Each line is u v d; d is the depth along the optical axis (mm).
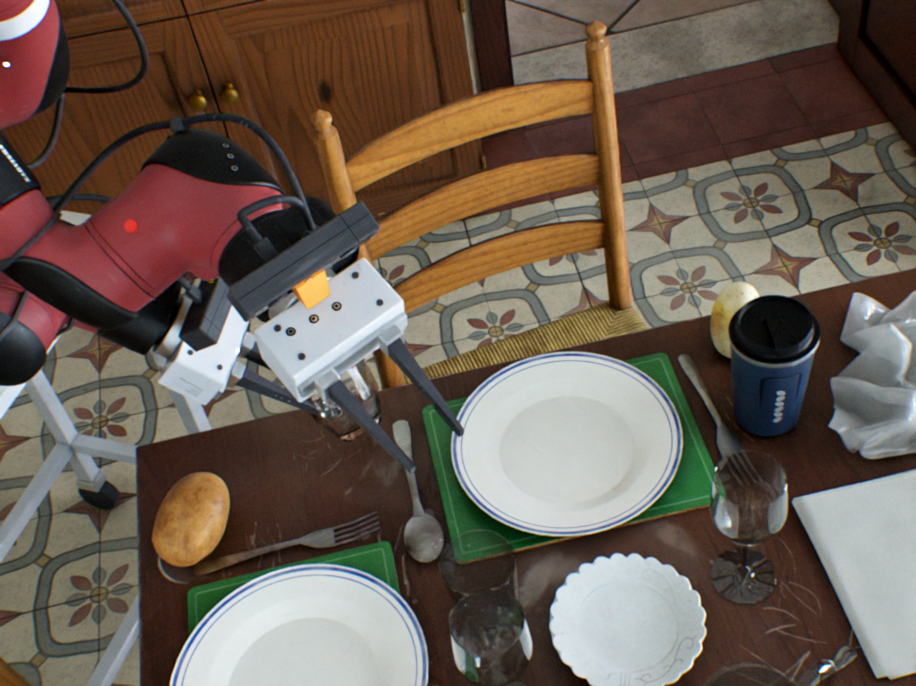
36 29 1357
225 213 1043
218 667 1259
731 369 1355
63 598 2273
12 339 1140
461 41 2428
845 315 1489
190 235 1058
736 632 1241
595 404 1430
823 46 3051
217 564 1355
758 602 1259
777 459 1367
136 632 1987
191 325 1220
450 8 2372
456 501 1370
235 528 1388
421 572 1324
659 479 1335
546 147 2931
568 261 2681
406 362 1021
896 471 1341
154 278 1074
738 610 1256
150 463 1462
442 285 1848
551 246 1871
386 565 1328
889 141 2807
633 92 3025
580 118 2987
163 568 1366
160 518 1342
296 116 2478
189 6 2268
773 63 3033
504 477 1375
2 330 1132
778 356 1275
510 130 2987
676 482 1354
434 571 1323
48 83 1433
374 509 1383
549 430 1414
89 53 2297
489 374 1491
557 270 2667
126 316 1083
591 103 1727
